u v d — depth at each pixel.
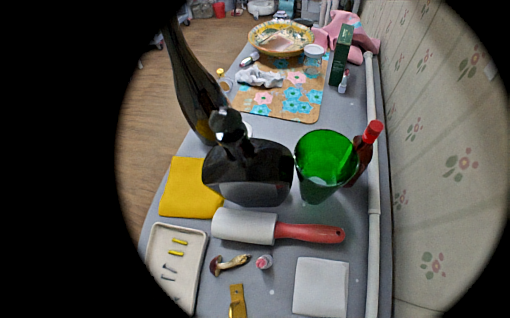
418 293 0.250
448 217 0.233
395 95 0.492
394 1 0.580
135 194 0.983
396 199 0.393
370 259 0.292
